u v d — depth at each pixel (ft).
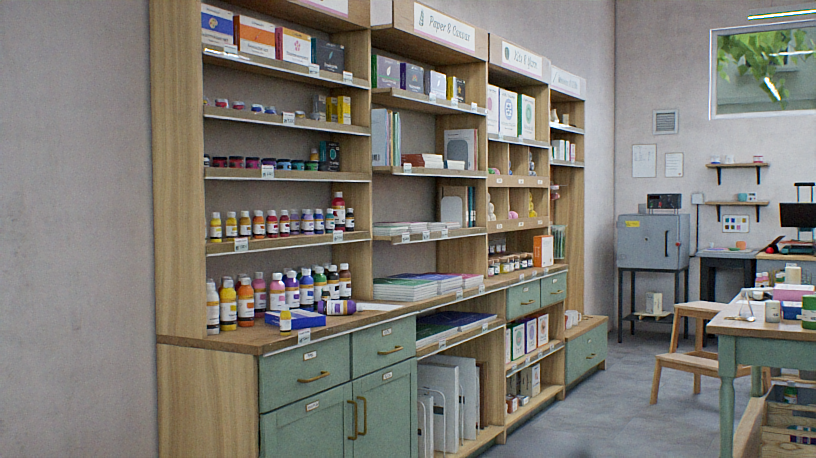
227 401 7.816
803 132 21.896
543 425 14.499
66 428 7.331
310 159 10.331
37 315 7.047
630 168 24.237
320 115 10.304
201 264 7.917
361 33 10.638
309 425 8.363
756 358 9.699
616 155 24.428
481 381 13.162
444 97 12.513
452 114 13.580
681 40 23.352
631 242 21.964
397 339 9.985
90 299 7.540
